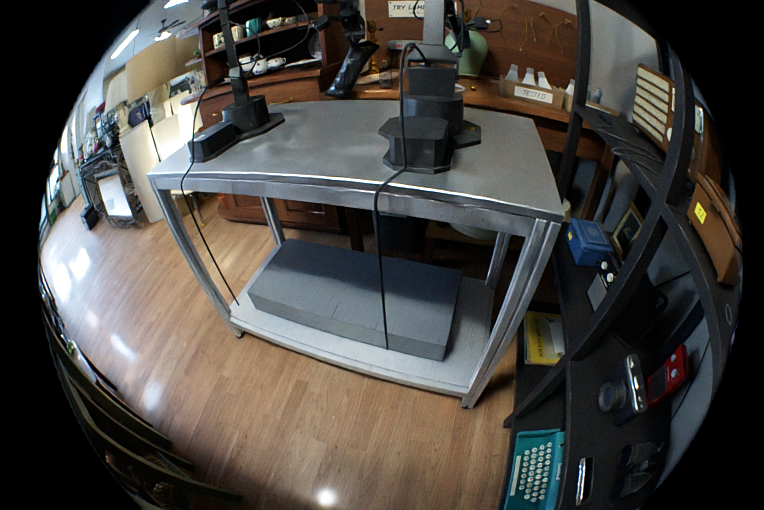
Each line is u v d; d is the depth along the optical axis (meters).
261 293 0.997
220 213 1.712
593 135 0.778
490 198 0.400
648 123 0.392
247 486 0.693
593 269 0.681
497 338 0.601
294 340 0.977
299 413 0.924
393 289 0.996
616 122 0.496
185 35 0.942
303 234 1.626
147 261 1.530
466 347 0.937
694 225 0.198
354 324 0.902
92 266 1.529
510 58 1.064
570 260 0.710
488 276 1.088
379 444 0.846
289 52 1.268
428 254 1.352
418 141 0.426
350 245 1.544
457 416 0.905
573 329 0.559
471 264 1.416
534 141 0.569
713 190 0.143
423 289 0.991
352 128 0.620
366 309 0.941
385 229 1.418
